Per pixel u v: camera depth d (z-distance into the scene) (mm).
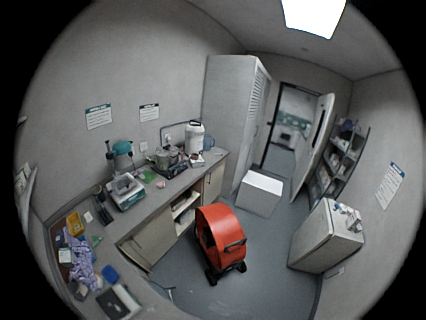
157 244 924
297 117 4609
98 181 731
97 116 580
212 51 1302
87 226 458
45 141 221
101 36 251
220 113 1571
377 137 711
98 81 465
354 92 1244
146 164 1166
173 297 762
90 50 259
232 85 1338
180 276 999
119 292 224
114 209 653
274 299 788
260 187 1708
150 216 716
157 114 1090
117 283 283
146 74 788
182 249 1298
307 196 2412
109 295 176
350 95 1394
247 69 1171
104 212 550
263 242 1494
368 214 653
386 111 457
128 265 395
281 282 973
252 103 1478
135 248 677
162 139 1279
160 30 608
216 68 1318
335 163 1646
